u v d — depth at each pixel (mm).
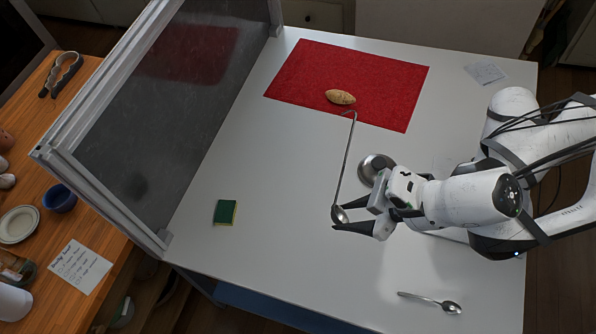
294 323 1536
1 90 2292
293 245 1203
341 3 2134
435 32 1851
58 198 1286
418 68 1524
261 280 1156
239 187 1328
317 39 1671
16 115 1510
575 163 2033
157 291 1520
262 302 1589
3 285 1036
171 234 1241
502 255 694
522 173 752
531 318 1679
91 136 894
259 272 1169
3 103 2317
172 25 1075
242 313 1802
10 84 2334
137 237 1075
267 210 1273
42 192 1312
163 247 1210
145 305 1497
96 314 1176
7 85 2319
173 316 1707
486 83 1457
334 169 1329
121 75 890
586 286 1724
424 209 681
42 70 1631
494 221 621
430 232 1168
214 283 1887
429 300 1065
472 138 1340
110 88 871
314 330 1516
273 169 1353
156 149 1131
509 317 1042
